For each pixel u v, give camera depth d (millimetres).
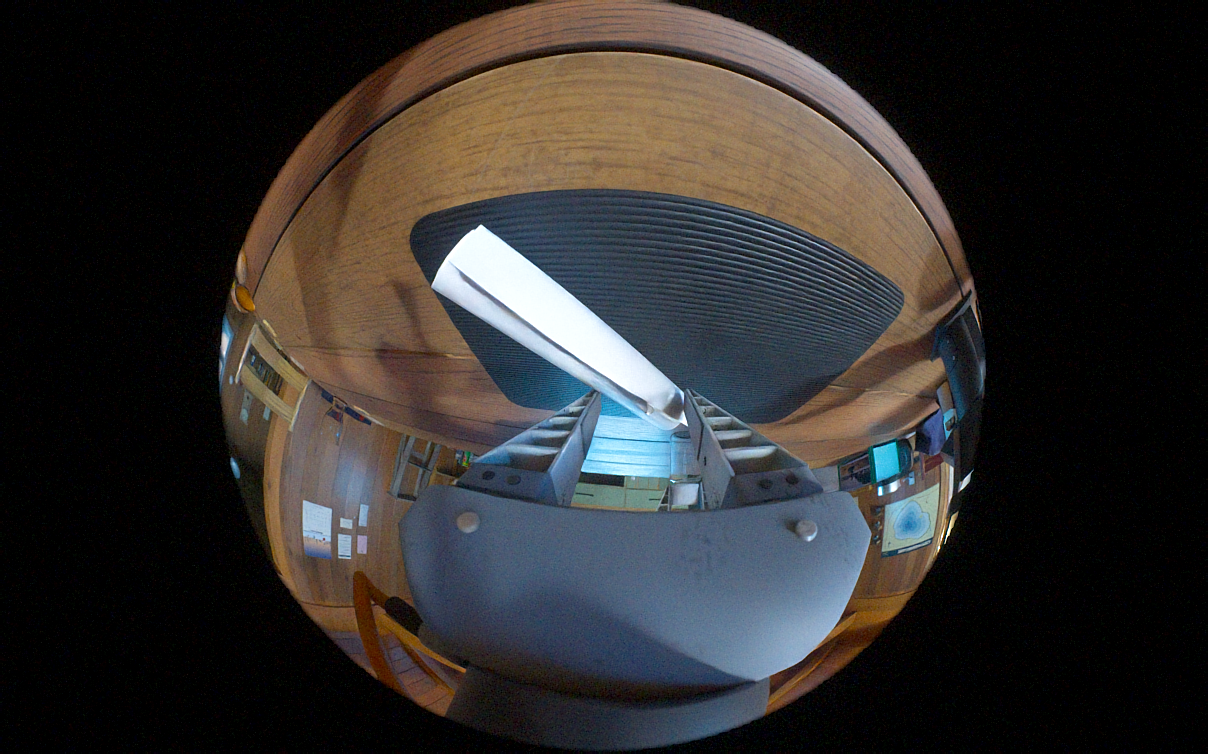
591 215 82
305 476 591
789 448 353
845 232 60
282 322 144
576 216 83
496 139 55
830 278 81
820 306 98
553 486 76
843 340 113
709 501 84
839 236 63
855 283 77
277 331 168
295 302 114
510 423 330
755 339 131
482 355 177
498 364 186
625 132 54
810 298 96
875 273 65
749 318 117
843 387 169
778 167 51
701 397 137
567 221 85
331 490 798
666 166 63
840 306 93
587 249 96
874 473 346
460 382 231
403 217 77
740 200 68
